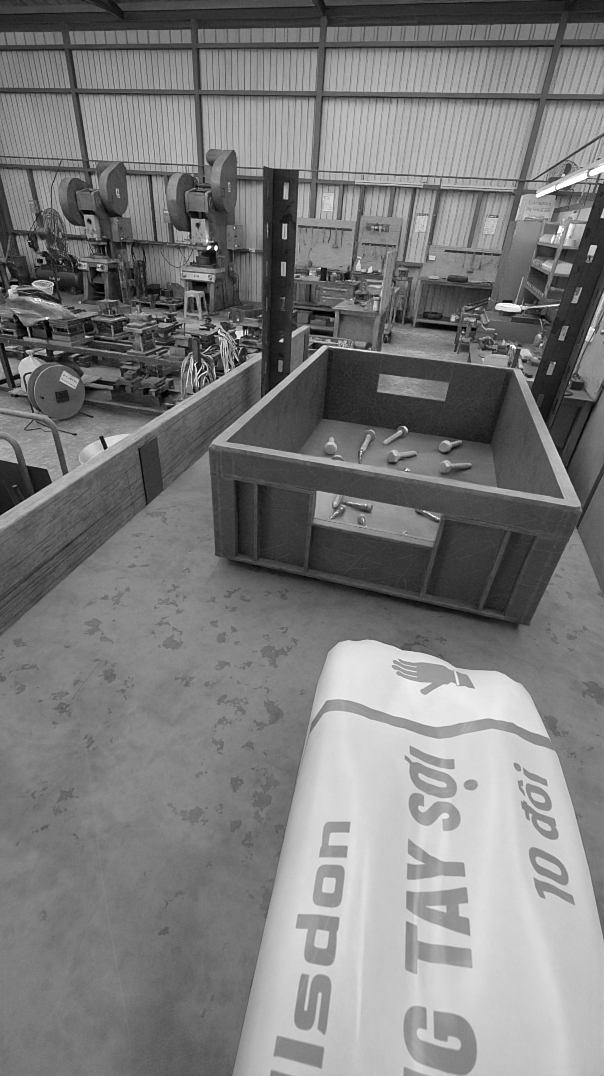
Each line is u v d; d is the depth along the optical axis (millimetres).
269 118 8861
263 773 279
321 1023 133
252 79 8617
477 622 396
